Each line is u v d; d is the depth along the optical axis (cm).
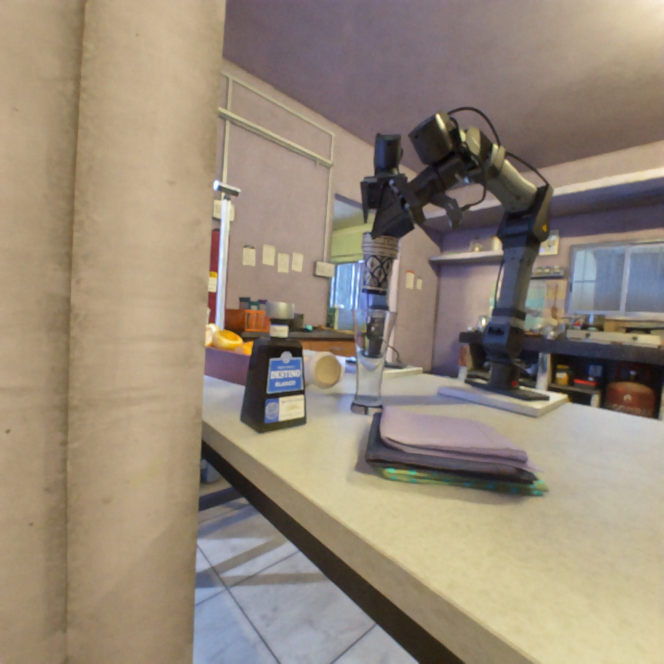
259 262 257.2
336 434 46.7
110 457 31.3
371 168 332.9
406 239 382.2
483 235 393.6
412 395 74.4
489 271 388.0
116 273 30.4
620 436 54.0
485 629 18.1
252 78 239.9
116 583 32.4
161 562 35.3
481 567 22.6
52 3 26.0
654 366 282.3
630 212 295.3
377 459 34.9
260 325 209.1
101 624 31.8
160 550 35.1
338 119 289.2
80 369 29.2
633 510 31.1
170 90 32.0
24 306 26.6
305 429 47.8
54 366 28.3
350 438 45.5
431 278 425.0
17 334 26.5
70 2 26.7
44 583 28.9
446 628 19.8
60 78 26.8
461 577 21.6
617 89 225.6
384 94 251.9
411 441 36.1
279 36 203.9
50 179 27.0
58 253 27.8
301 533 32.4
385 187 62.7
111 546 31.9
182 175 33.5
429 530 26.4
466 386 79.7
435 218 373.1
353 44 206.5
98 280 29.5
